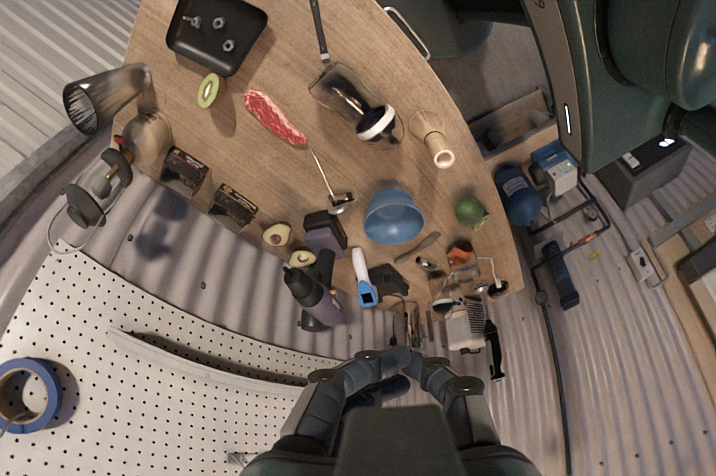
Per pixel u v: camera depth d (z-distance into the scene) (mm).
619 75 83
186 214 471
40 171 120
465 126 358
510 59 823
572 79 120
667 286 365
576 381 555
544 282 905
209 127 330
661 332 338
